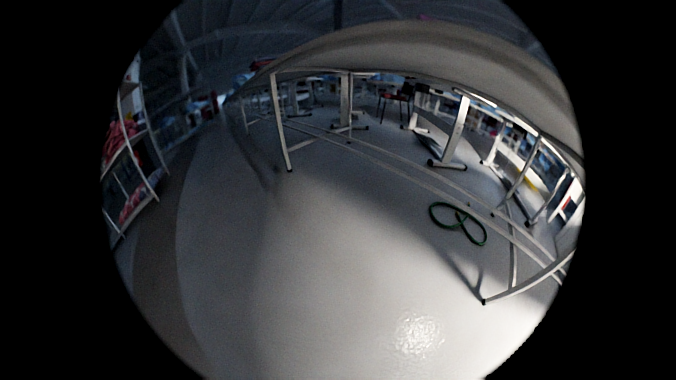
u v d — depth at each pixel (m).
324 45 0.274
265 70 0.531
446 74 0.394
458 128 0.823
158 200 0.598
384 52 0.326
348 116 1.204
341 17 4.698
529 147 4.004
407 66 0.490
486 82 0.217
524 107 0.142
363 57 0.443
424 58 0.284
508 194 0.467
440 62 0.265
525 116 0.206
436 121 1.114
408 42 0.157
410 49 0.239
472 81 0.303
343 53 0.386
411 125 1.811
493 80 0.164
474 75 0.226
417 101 1.564
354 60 0.523
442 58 0.222
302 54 0.342
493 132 2.692
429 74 0.540
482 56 0.078
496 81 0.155
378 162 0.727
